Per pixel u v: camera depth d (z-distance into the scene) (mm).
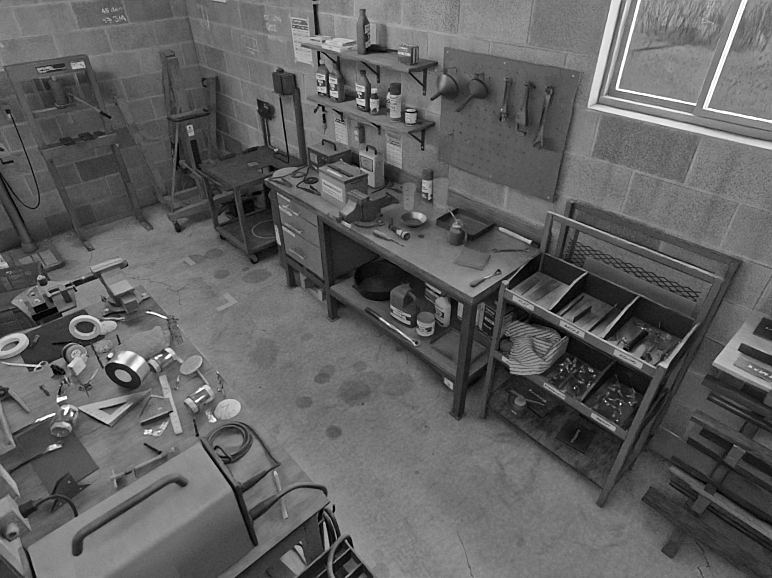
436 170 2951
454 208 2937
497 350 2465
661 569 2135
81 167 4476
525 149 2400
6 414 1740
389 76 2923
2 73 3825
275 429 2765
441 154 2830
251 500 1463
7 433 1425
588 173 2238
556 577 2116
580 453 2446
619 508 2360
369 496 2431
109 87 4350
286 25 3469
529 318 2607
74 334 2014
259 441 1631
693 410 2334
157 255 4260
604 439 2509
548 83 2175
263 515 1425
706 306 1889
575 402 2204
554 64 2147
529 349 2403
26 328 3483
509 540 2246
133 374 1772
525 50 2221
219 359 3221
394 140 3116
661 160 1982
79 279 2359
